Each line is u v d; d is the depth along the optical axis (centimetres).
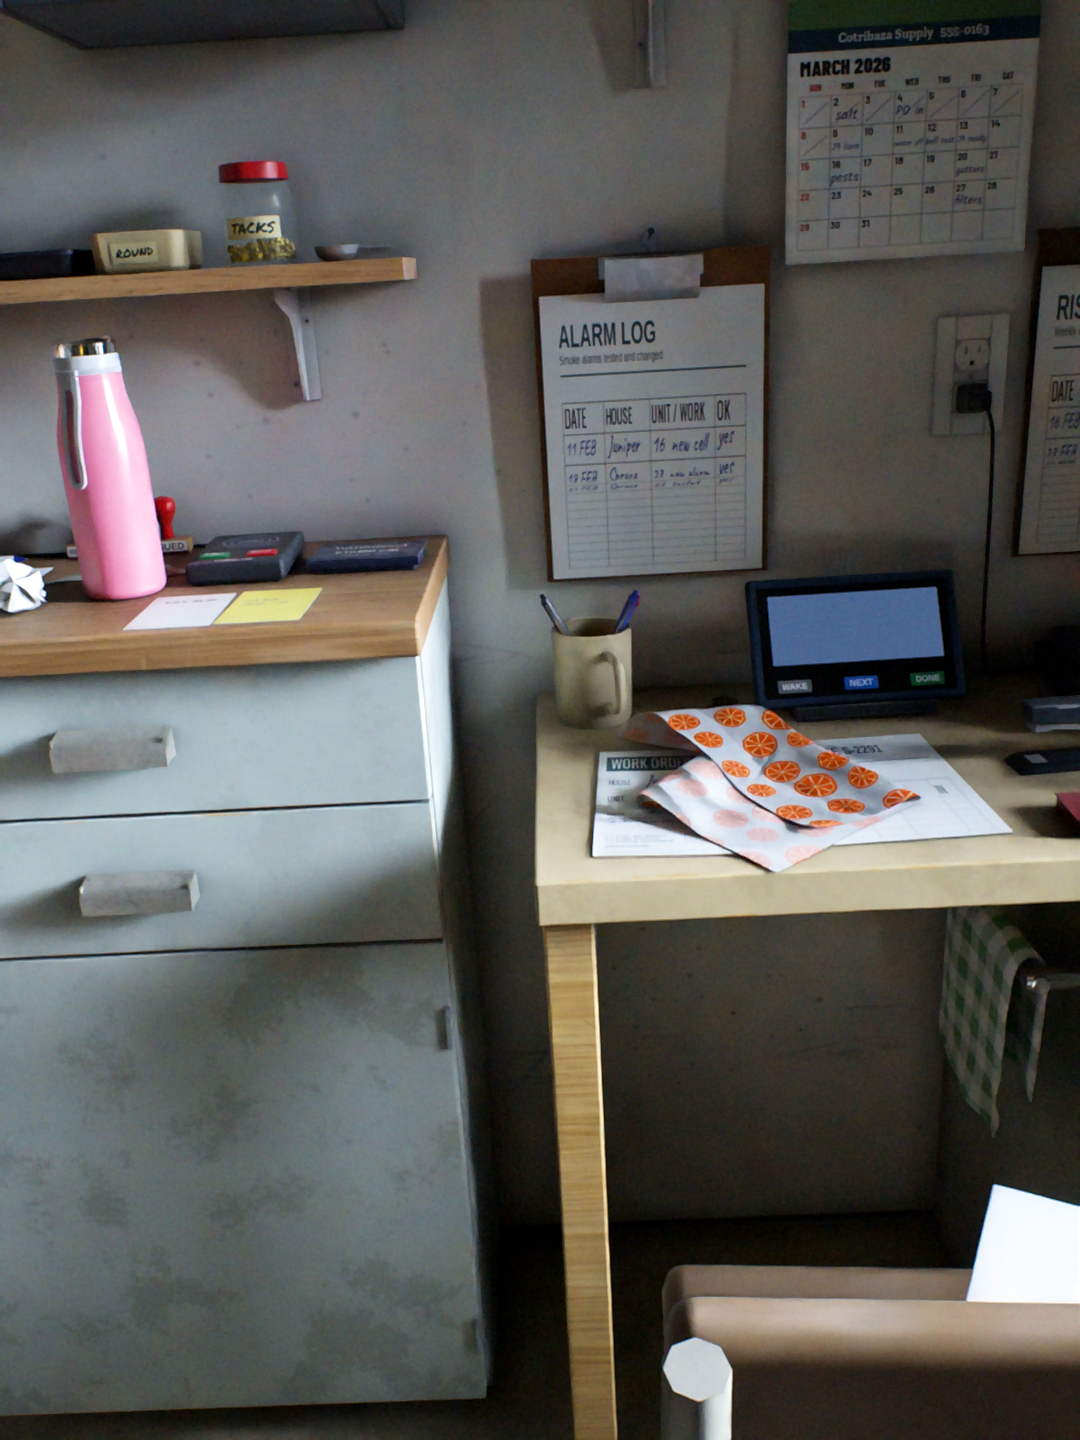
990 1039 109.2
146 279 108.8
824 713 120.5
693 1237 157.1
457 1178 118.5
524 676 133.4
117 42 110.0
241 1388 127.9
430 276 119.5
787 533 127.8
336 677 101.1
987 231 115.8
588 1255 107.4
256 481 126.4
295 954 110.1
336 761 103.7
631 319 118.9
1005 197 114.8
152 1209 120.0
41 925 109.3
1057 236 116.2
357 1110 115.8
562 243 118.4
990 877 92.2
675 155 115.6
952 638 122.5
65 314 120.9
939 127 112.9
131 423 105.1
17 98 114.4
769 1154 154.9
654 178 116.3
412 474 126.0
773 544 128.2
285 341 121.6
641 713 116.9
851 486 126.1
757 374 120.6
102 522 105.3
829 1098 151.9
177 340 121.7
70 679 101.3
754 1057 149.9
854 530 127.7
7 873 107.5
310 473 126.1
